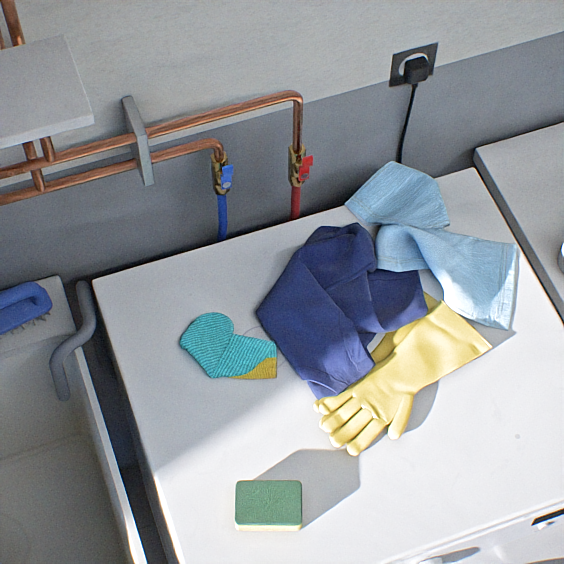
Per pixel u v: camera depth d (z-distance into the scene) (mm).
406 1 1701
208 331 1792
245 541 1623
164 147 1784
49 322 1903
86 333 1810
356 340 1756
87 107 1342
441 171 2117
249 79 1722
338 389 1720
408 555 1619
